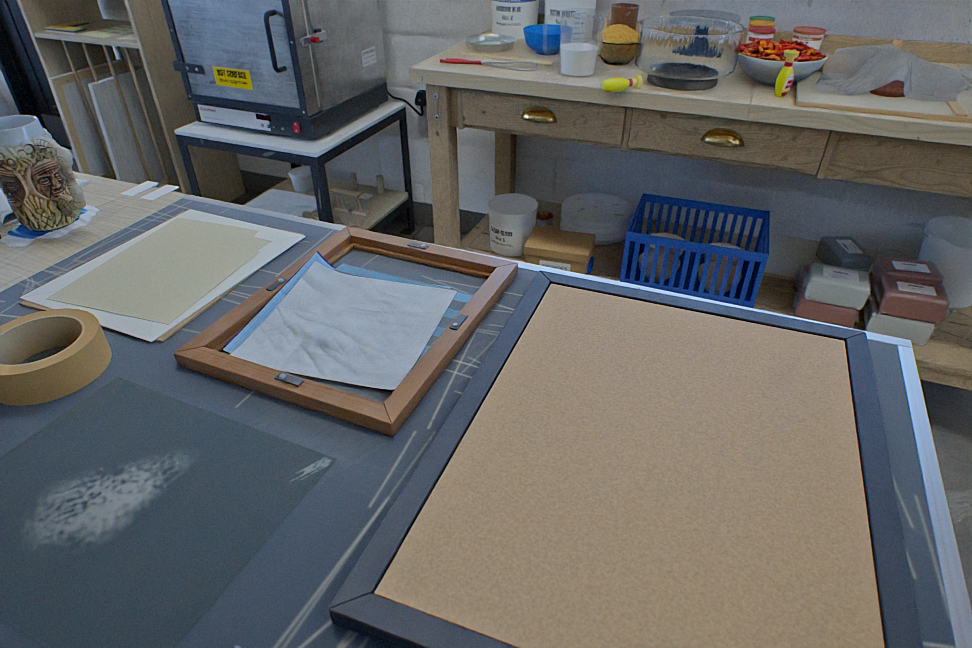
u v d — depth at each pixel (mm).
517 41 2010
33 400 564
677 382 571
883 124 1379
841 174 1516
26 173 792
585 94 1591
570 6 1901
